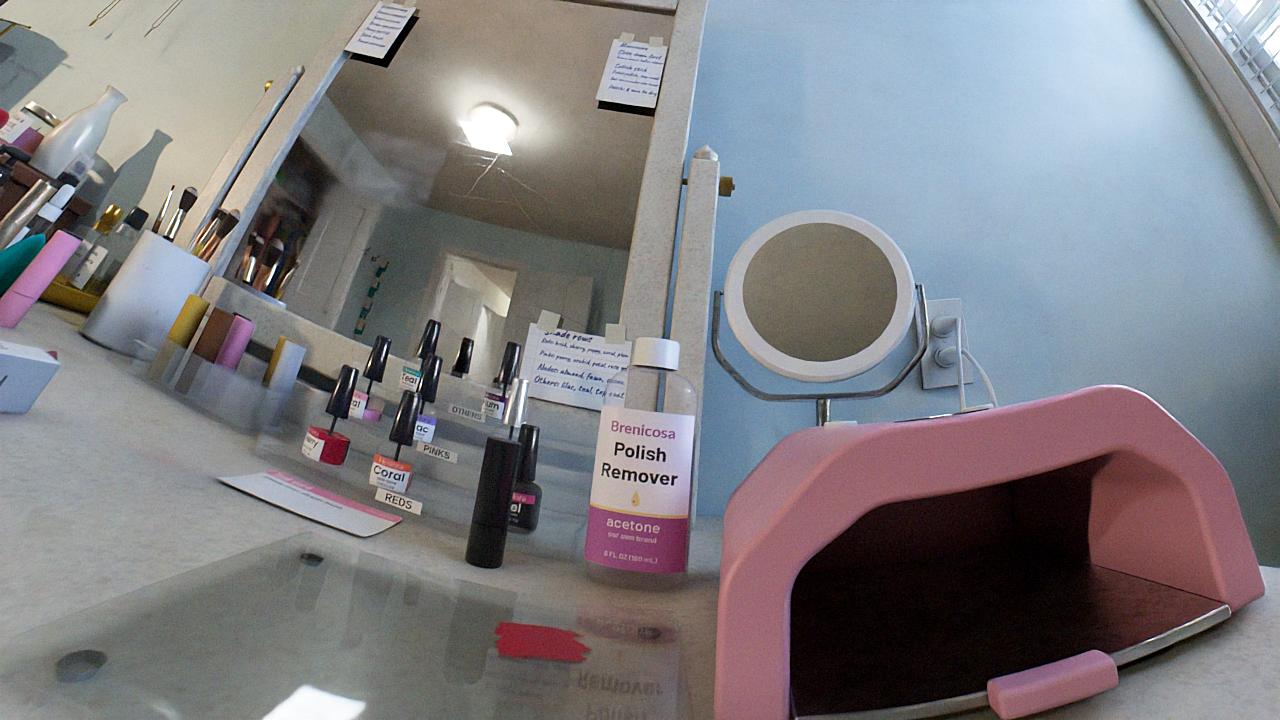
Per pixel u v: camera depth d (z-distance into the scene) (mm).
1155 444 102
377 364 245
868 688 62
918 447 116
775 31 854
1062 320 509
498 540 136
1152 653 54
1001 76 855
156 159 394
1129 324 499
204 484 88
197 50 546
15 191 211
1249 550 65
